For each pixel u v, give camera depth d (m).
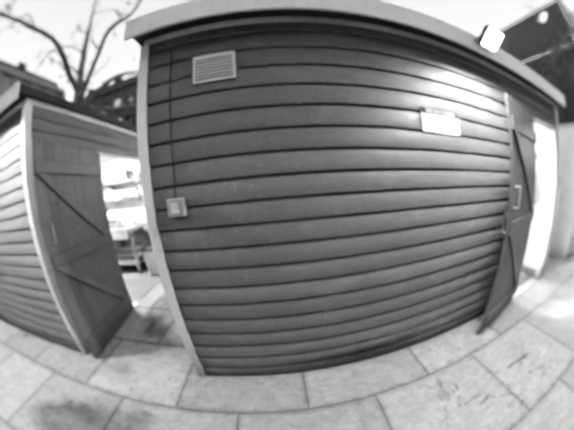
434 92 0.856
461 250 1.067
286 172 0.914
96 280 1.383
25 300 0.988
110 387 0.869
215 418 0.810
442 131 0.898
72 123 1.207
